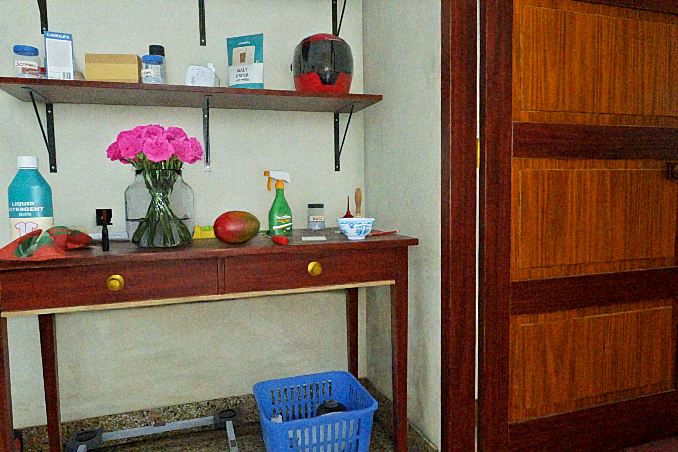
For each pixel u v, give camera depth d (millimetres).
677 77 1627
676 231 1686
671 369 1727
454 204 1369
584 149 1518
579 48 1489
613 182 1570
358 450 1608
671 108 1628
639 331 1654
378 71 1816
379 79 1810
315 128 1925
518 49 1427
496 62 1394
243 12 1806
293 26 1869
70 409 1713
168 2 1721
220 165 1819
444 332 1424
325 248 1376
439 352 1458
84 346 1714
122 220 1724
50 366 1606
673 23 1614
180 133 1330
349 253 1430
